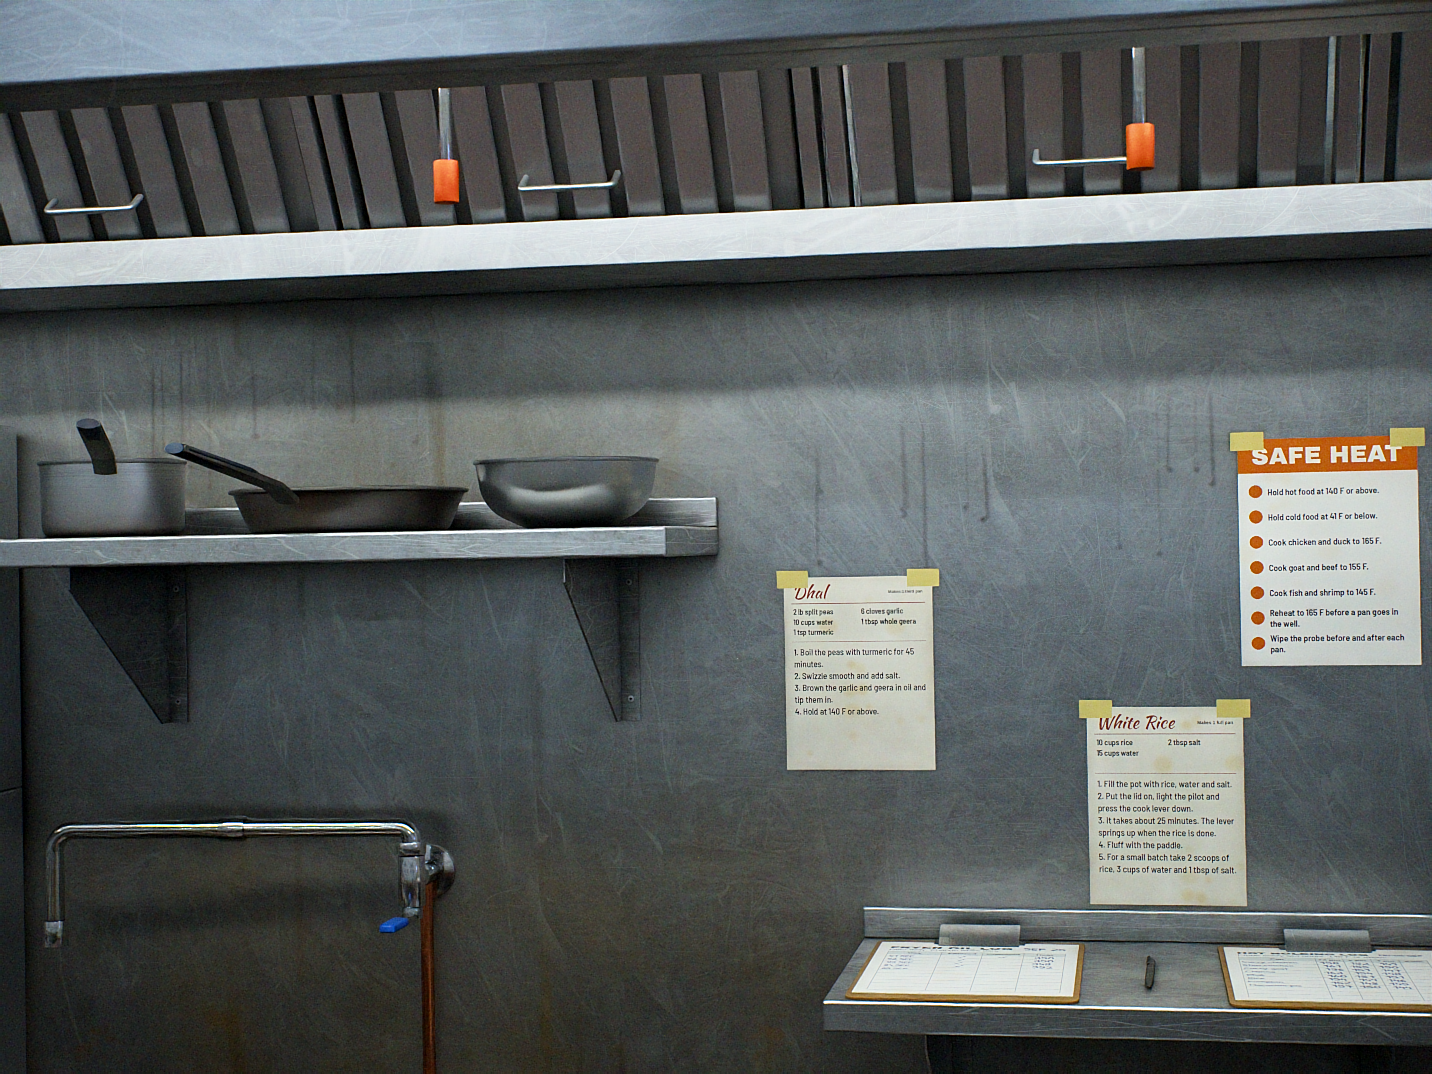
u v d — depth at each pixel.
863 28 1.331
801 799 2.572
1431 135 2.228
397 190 2.431
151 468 2.499
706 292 2.594
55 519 2.491
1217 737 2.484
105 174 2.470
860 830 2.560
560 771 2.625
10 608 2.713
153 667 2.670
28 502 2.750
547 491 2.369
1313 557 2.465
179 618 2.710
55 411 2.744
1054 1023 2.162
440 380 2.653
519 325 2.635
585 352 2.620
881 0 1.329
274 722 2.691
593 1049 2.617
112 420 2.730
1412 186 2.238
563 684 2.625
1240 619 2.482
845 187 2.348
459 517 2.635
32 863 2.748
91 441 2.363
